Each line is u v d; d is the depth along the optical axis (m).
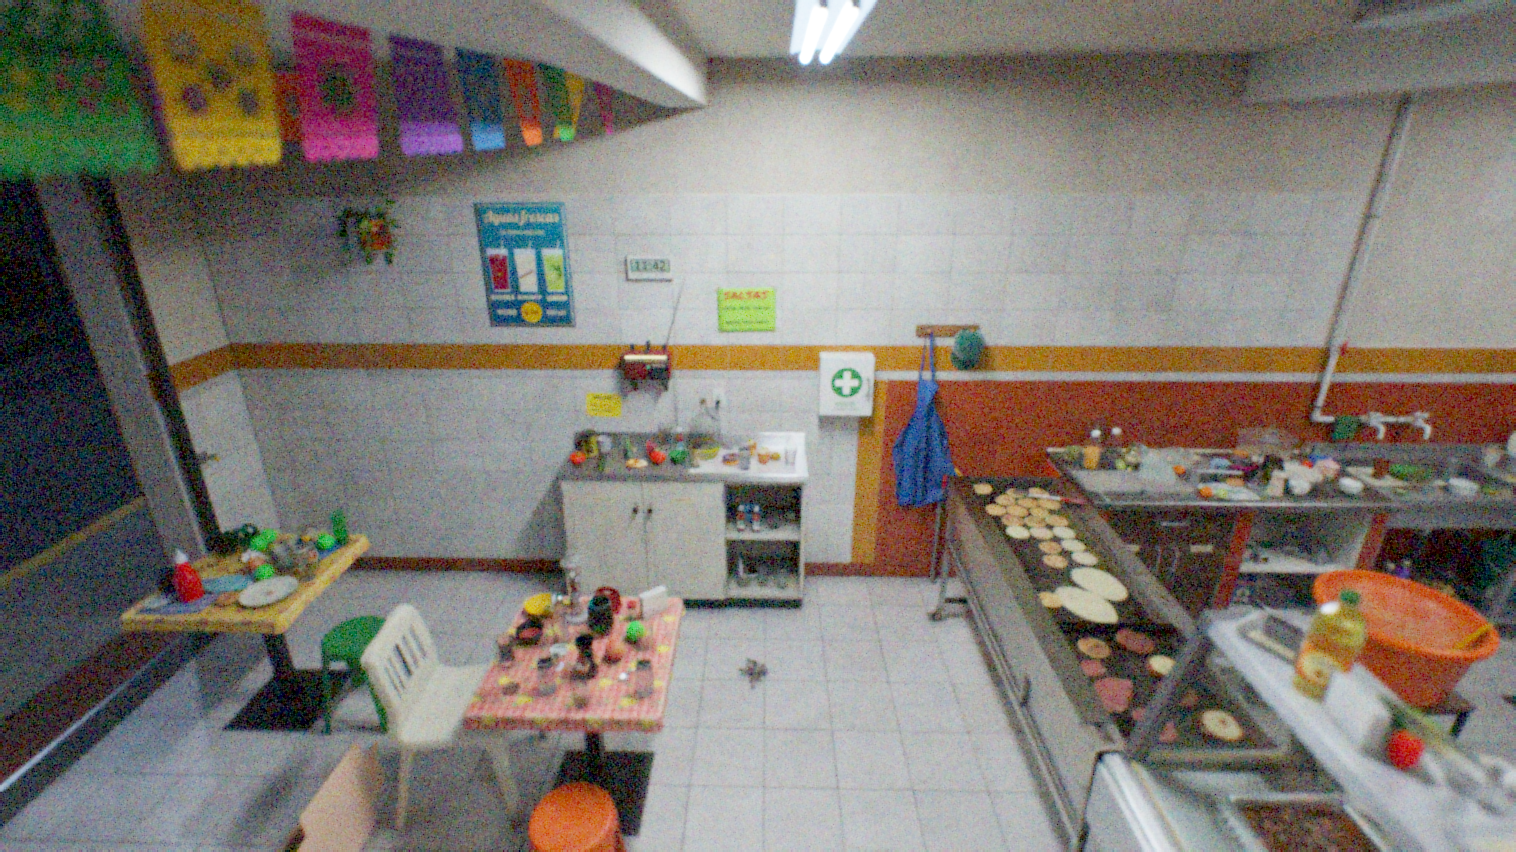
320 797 2.539
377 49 3.092
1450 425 4.048
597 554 4.050
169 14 1.052
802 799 2.989
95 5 0.930
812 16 2.094
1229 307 3.841
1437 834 1.265
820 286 3.865
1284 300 3.818
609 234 3.799
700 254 3.822
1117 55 3.424
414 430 4.253
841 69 3.482
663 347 4.011
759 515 4.029
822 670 3.722
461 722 2.824
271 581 3.184
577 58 1.557
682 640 3.953
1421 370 3.936
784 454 4.077
